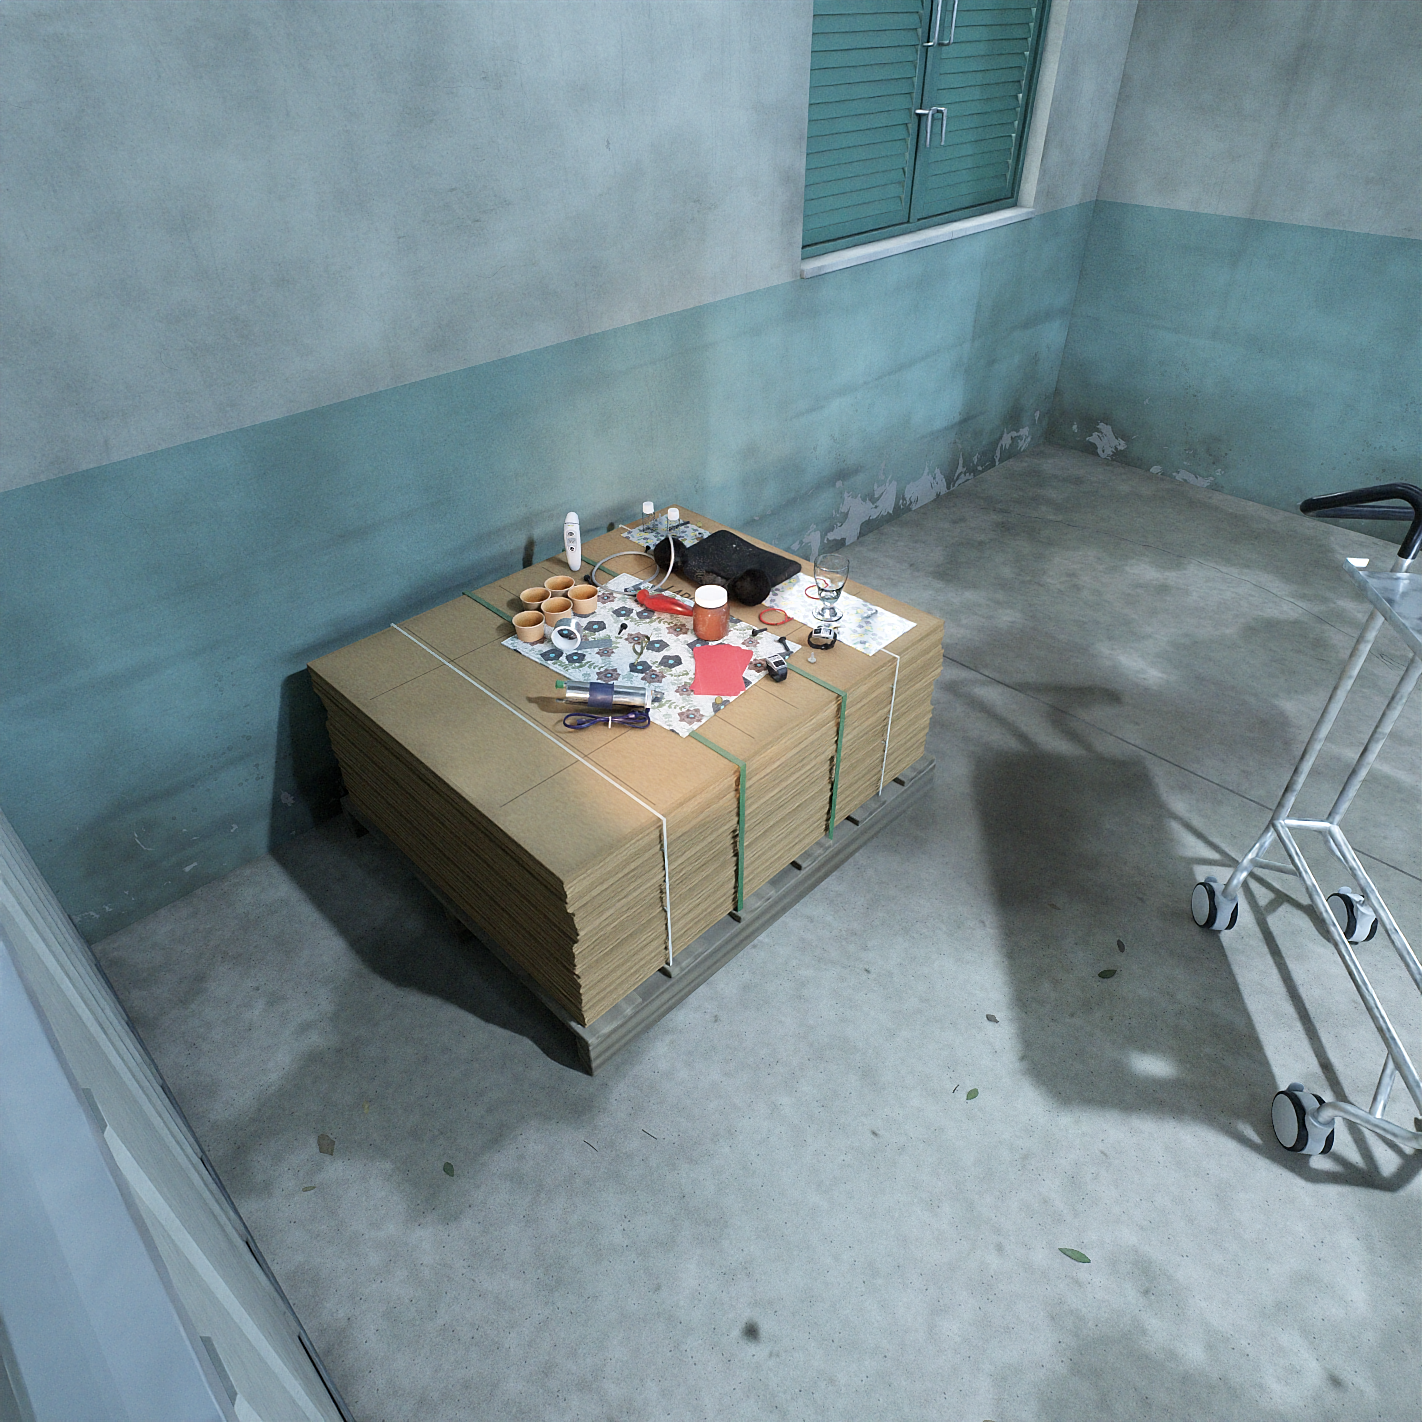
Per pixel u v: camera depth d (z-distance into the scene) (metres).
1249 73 3.395
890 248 3.107
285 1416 0.674
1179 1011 2.011
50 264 1.598
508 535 2.526
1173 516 3.899
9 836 1.558
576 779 1.813
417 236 2.015
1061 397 4.412
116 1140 0.574
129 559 1.884
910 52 2.945
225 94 1.669
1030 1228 1.661
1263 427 3.851
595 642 2.188
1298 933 2.174
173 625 2.001
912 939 2.171
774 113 2.553
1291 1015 2.000
